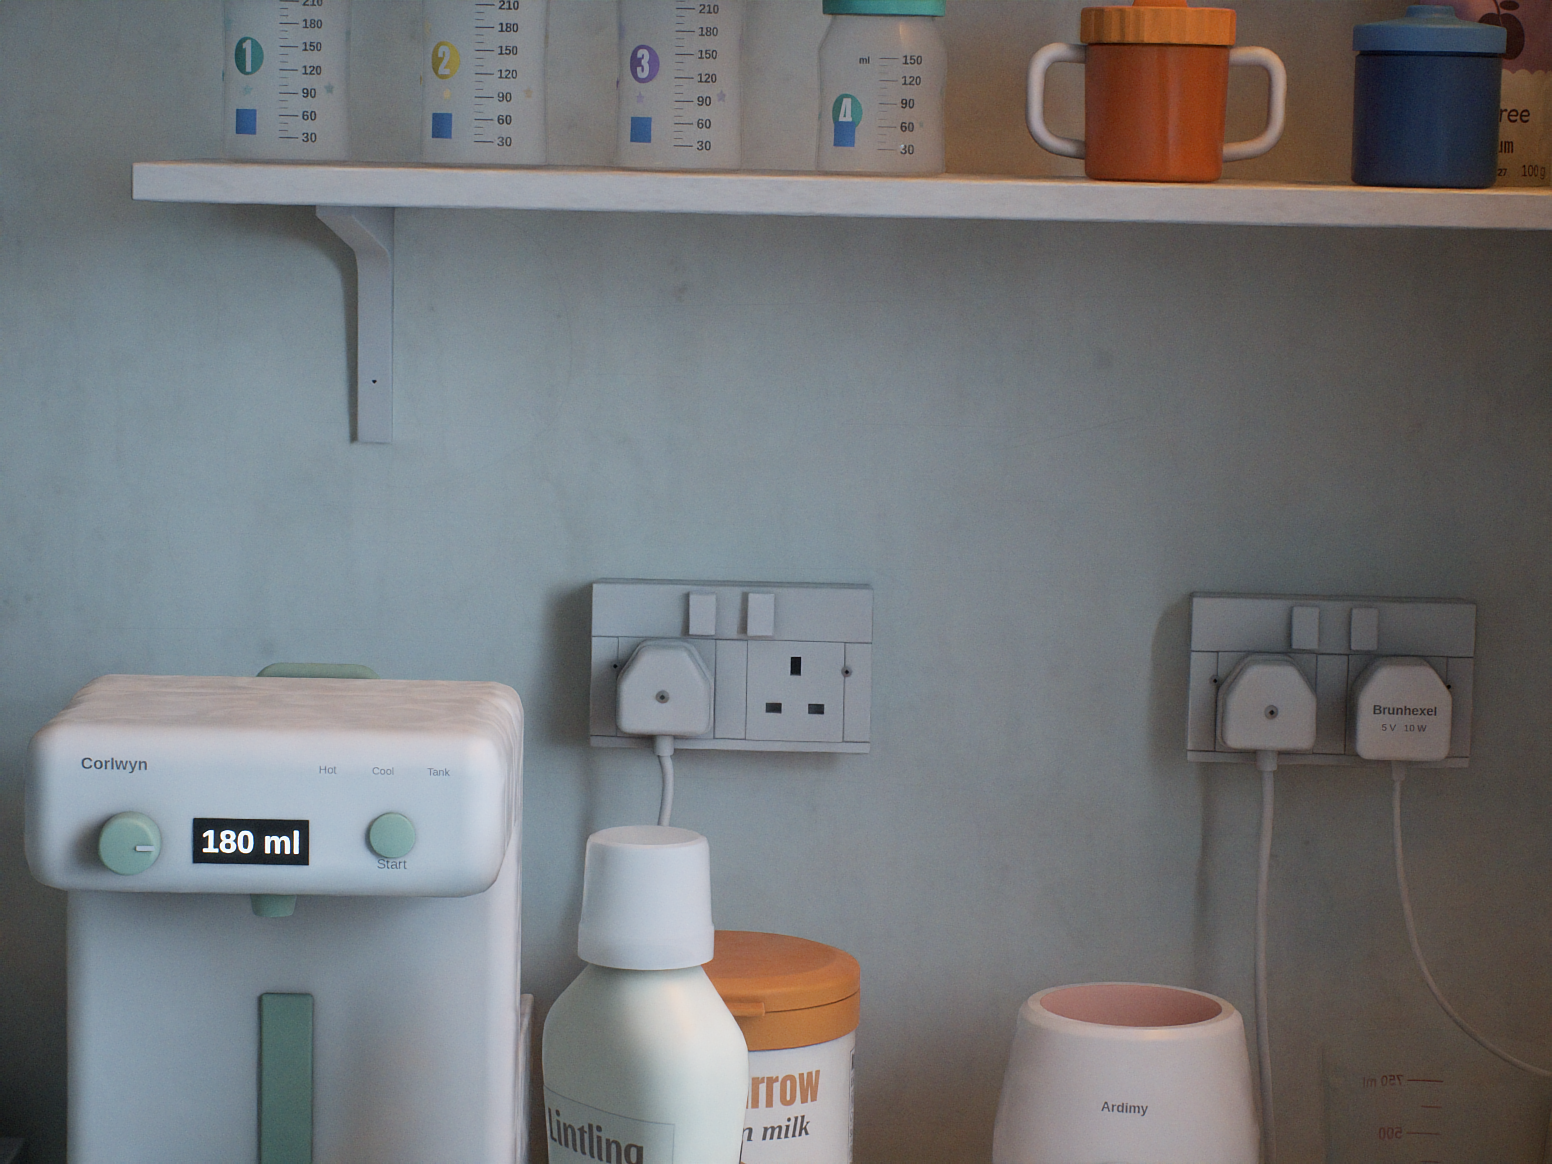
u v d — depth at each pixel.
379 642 2.032
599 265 2.004
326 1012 1.787
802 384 2.008
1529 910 2.031
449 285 2.008
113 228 2.010
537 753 2.037
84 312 2.016
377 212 1.937
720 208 1.800
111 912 1.781
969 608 2.020
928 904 2.041
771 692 1.995
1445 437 2.001
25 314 2.017
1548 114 1.939
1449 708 1.951
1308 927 2.036
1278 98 1.845
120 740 1.667
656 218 2.000
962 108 1.988
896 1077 2.053
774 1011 1.852
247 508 2.026
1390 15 1.975
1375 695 1.951
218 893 1.780
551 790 2.039
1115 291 1.997
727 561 2.021
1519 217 1.788
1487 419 1.999
